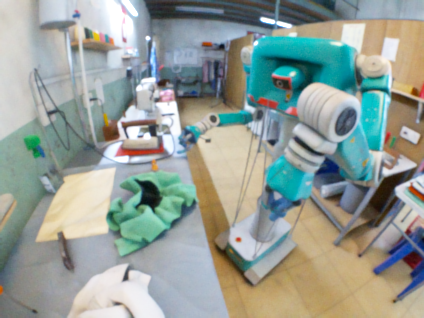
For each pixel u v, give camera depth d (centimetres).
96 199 50.4
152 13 382.1
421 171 130.5
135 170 66.2
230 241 110.2
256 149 277.6
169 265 36.1
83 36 68.9
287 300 96.5
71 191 51.9
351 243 132.8
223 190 190.1
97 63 107.8
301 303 94.0
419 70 85.9
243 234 115.4
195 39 509.1
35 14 35.8
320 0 300.1
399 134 117.4
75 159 72.5
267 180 26.5
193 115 413.6
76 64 77.2
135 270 33.9
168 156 77.0
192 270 35.7
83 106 91.9
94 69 103.8
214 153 258.2
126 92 201.5
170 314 27.1
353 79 42.3
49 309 21.5
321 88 20.1
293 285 105.4
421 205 68.4
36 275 26.2
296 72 52.7
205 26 491.1
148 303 21.8
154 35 365.9
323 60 44.3
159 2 302.9
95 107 110.7
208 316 27.6
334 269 113.3
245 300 97.4
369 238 135.7
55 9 34.5
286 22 405.2
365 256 119.9
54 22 37.3
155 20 439.1
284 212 28.1
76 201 48.4
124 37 173.4
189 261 37.5
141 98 126.7
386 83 34.1
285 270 115.6
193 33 495.8
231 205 171.7
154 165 66.4
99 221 43.3
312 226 151.4
